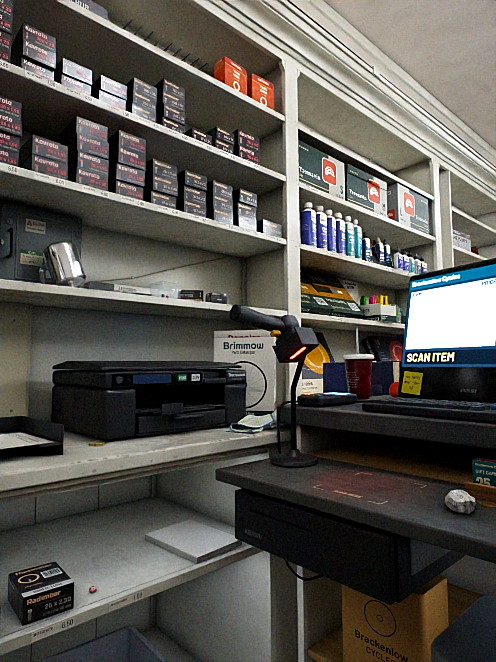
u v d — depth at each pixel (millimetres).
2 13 1081
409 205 2394
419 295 1226
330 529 749
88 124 1218
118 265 1518
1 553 1086
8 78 1094
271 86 1745
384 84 2112
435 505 721
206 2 1498
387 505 722
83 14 1204
